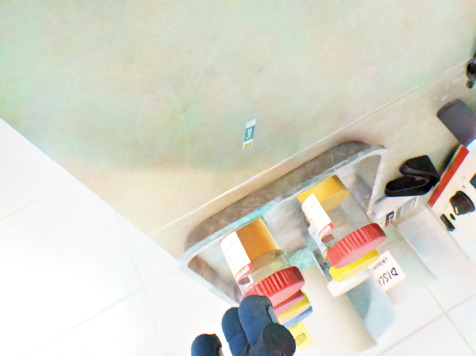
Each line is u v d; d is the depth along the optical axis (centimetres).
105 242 84.1
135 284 79.2
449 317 68.8
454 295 70.1
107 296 79.0
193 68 20.3
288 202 40.0
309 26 22.0
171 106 21.7
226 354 71.3
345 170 40.6
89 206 88.5
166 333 74.3
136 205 27.7
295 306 42.6
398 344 68.0
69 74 17.2
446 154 54.6
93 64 17.4
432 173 48.2
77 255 83.8
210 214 34.3
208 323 74.0
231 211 33.7
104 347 74.8
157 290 78.1
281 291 31.7
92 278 81.1
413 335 68.3
